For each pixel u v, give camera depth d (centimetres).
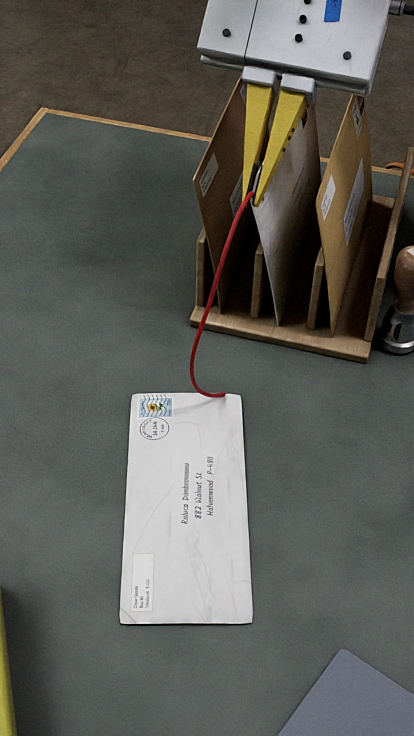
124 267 94.8
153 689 63.9
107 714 62.6
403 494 75.9
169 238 98.3
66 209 101.3
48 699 63.3
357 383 84.4
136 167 107.2
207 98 271.2
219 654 65.8
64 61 284.3
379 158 251.8
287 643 66.5
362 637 67.0
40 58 285.2
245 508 74.3
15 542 71.8
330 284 82.8
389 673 65.1
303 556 71.6
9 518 73.4
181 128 259.8
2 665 60.2
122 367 85.0
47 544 71.8
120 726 62.1
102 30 298.7
